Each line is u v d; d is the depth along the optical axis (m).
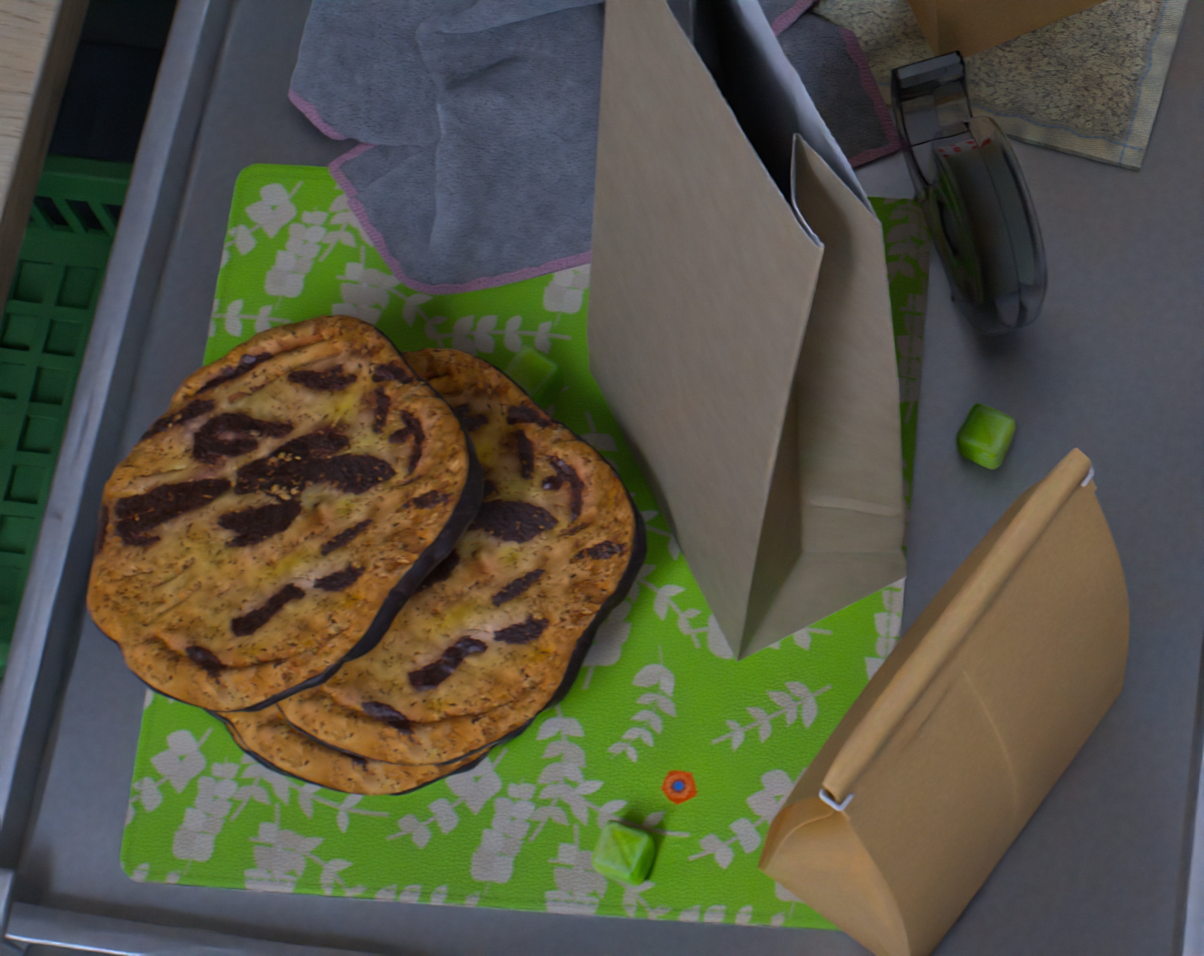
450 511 0.947
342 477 0.966
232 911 0.985
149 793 0.998
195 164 1.099
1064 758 0.993
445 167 1.064
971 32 1.106
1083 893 0.996
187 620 0.954
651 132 0.861
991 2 1.093
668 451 0.990
